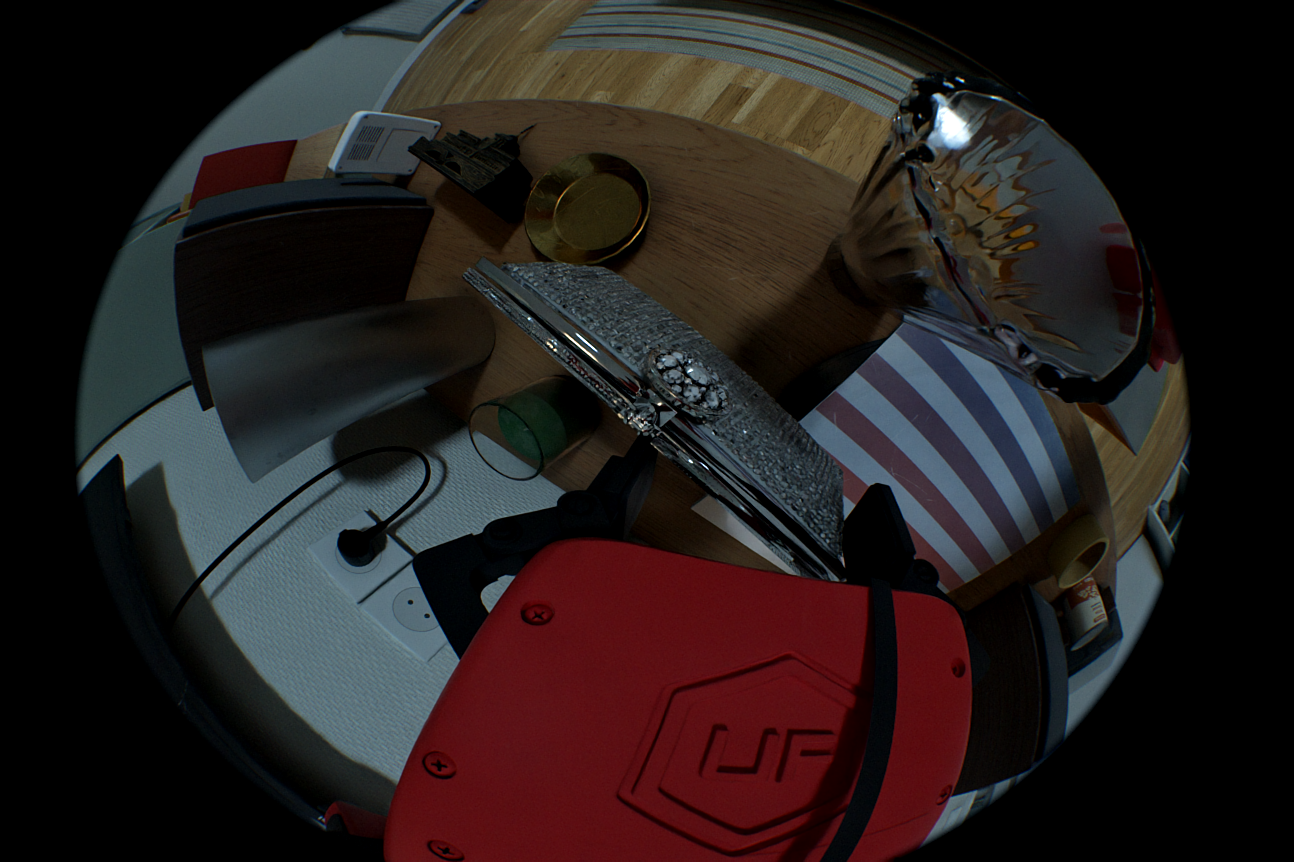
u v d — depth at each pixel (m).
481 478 0.404
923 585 0.065
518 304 0.111
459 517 0.348
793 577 0.056
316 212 0.154
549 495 0.431
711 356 0.140
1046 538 0.163
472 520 0.353
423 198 0.250
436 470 0.380
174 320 0.128
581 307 0.117
